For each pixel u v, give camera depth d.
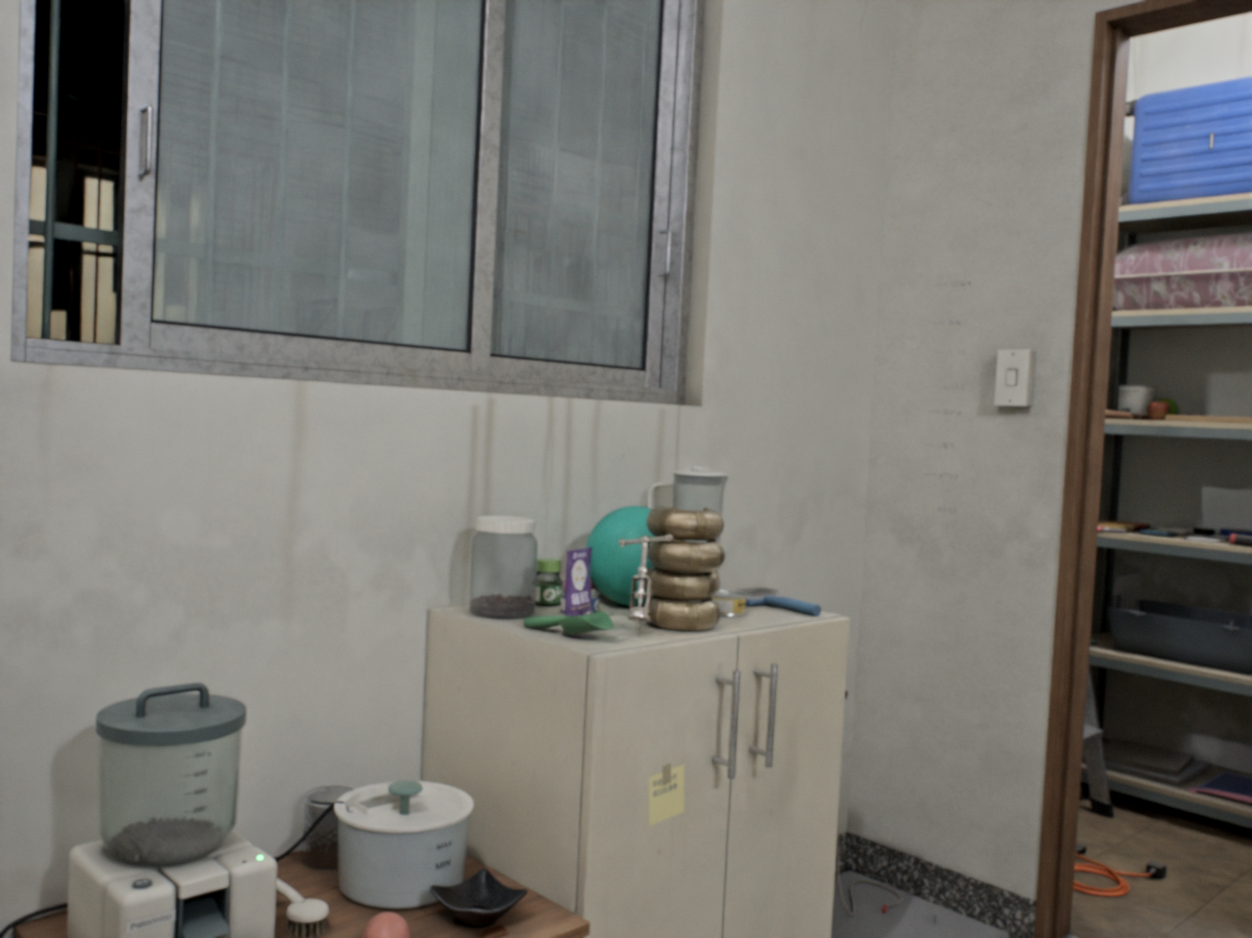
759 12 2.327
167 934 1.270
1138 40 3.684
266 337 1.668
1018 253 2.444
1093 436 2.365
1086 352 2.337
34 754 1.424
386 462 1.763
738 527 2.388
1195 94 3.265
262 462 1.616
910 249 2.642
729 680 1.695
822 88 2.495
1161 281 3.278
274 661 1.650
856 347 2.654
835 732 1.953
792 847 1.885
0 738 1.395
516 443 1.945
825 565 2.623
